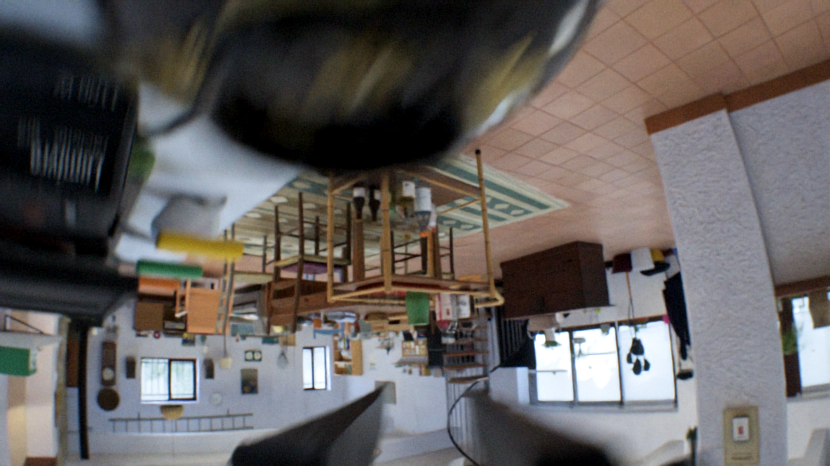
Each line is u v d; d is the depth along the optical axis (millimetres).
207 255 285
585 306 4215
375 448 150
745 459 1265
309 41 51
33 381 2954
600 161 2380
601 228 3995
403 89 83
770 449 1203
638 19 1204
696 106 1674
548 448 98
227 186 323
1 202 120
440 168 2405
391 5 56
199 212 330
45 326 3185
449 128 87
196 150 258
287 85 78
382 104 88
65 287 166
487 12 62
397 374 9243
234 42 55
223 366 8311
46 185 121
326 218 3229
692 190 1664
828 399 3464
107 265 186
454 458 6600
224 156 81
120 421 6710
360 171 101
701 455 1410
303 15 53
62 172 126
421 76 78
